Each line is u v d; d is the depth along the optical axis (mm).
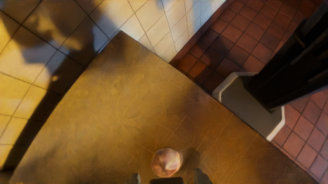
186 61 1353
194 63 1334
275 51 1222
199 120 323
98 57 417
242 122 304
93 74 405
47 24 391
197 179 191
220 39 1350
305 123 1017
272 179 260
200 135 314
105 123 360
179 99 343
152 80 367
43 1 340
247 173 275
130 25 676
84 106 384
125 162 327
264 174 266
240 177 275
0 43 304
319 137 958
